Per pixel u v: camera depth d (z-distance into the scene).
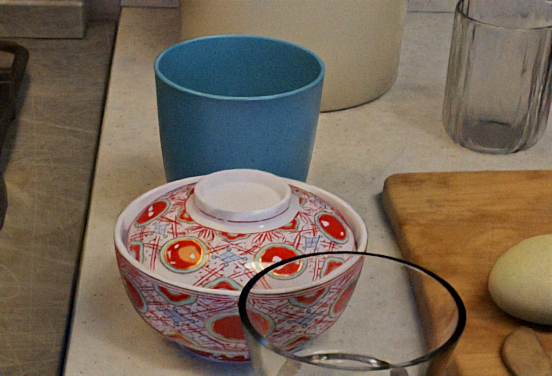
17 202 0.800
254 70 0.738
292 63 0.725
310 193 0.651
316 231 0.616
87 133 0.883
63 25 1.011
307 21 0.840
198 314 0.596
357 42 0.861
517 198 0.757
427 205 0.746
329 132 0.862
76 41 1.017
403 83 0.933
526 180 0.776
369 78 0.887
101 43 1.015
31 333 0.684
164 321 0.611
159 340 0.656
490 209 0.745
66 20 1.009
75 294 0.693
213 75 0.737
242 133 0.670
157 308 0.607
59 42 1.014
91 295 0.689
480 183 0.771
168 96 0.676
